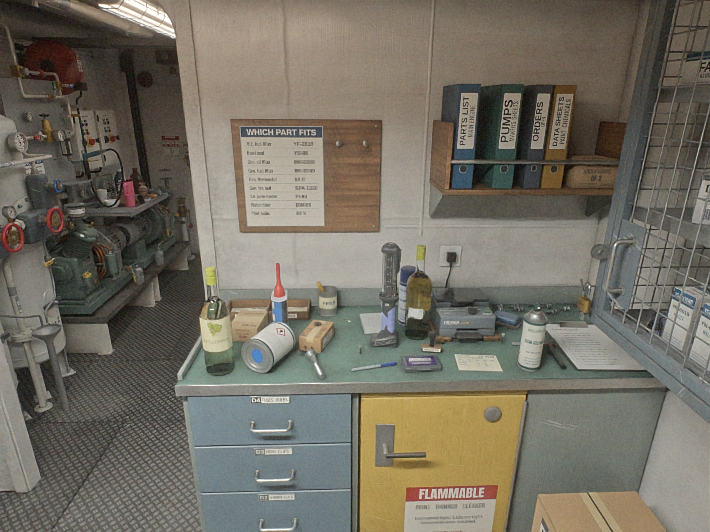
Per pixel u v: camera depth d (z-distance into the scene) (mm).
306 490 1446
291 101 1563
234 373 1347
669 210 1077
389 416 1374
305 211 1676
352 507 1500
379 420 1377
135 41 3260
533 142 1413
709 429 1239
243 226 1685
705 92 874
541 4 1494
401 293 1611
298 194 1654
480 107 1567
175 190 5147
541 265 1806
